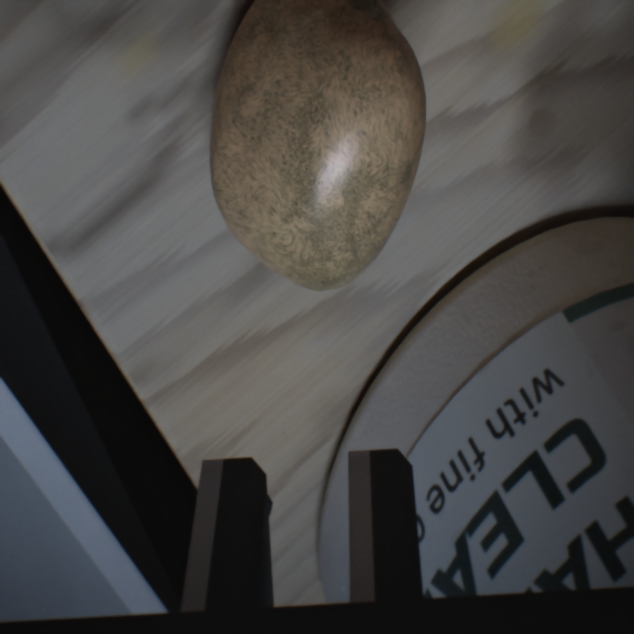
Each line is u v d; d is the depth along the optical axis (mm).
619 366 443
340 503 477
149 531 976
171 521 973
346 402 478
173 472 988
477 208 463
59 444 523
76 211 409
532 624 199
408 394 463
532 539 427
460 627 200
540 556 425
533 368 448
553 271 463
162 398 449
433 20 427
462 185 457
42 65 386
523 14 438
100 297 424
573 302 457
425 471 452
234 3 400
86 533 522
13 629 205
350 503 252
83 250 415
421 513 450
